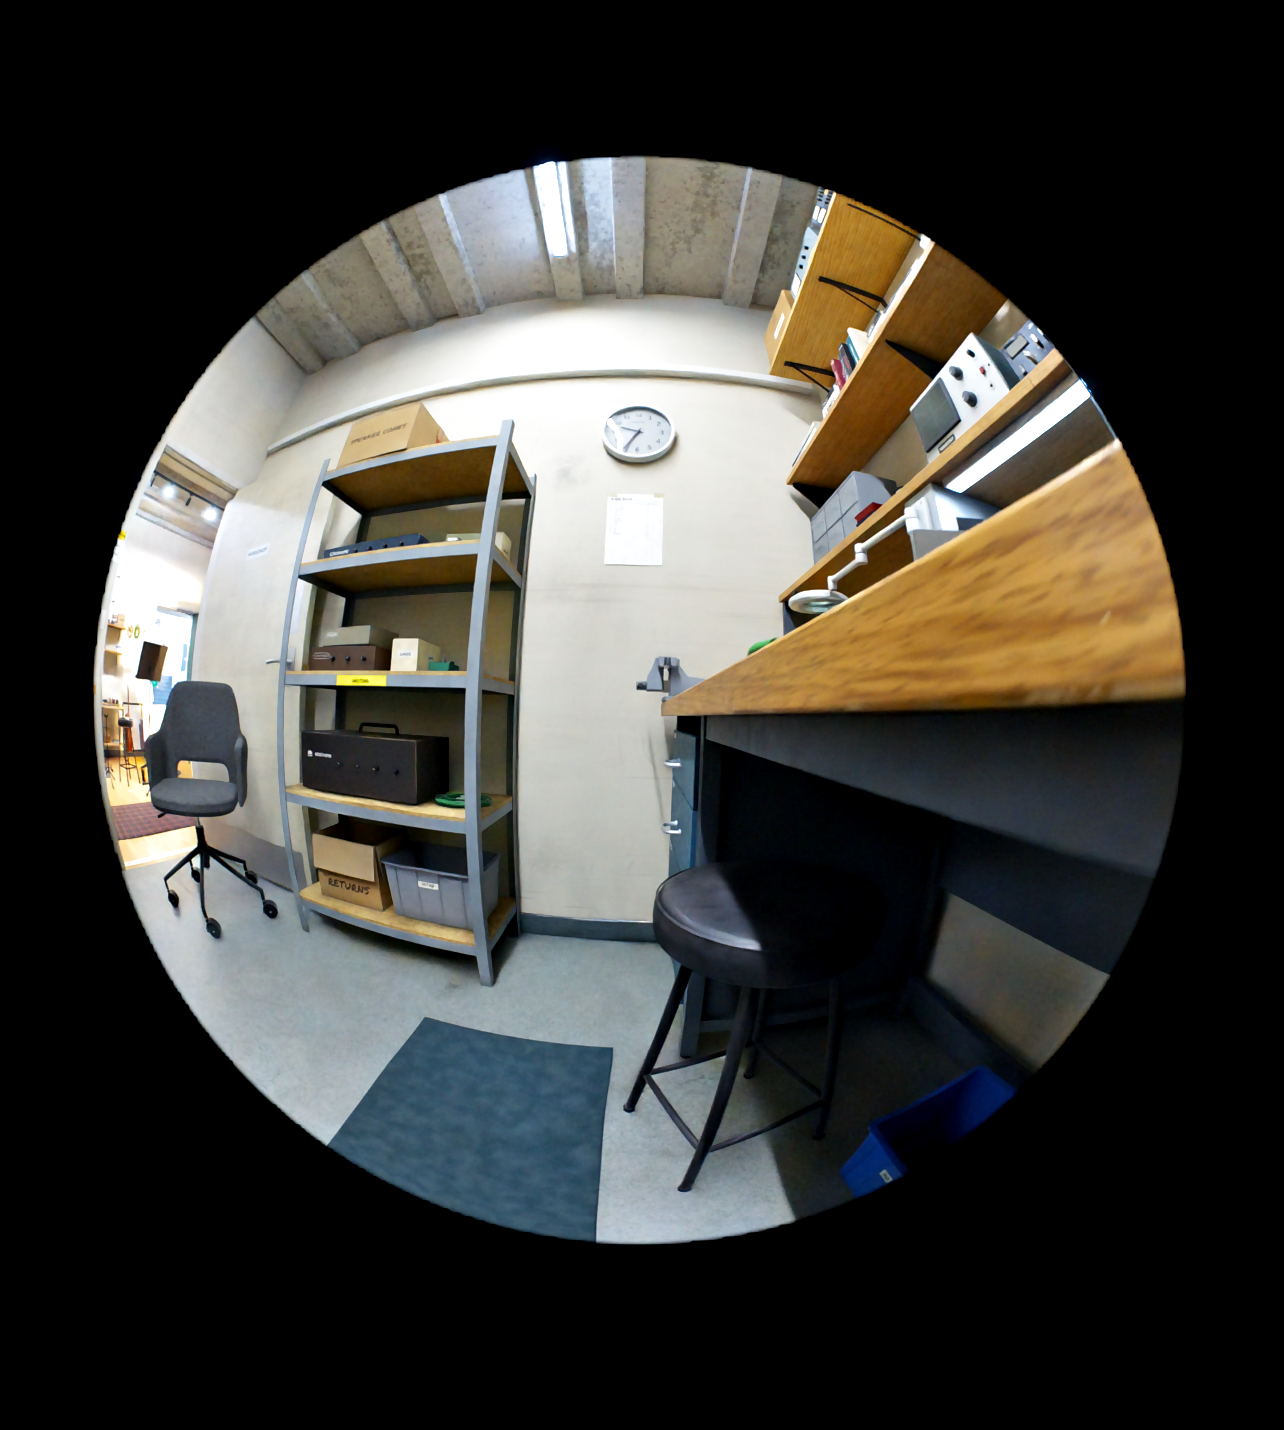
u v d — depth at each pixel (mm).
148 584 2283
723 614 1556
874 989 845
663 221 1000
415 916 1179
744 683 308
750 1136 400
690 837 883
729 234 1057
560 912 1514
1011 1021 412
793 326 1108
